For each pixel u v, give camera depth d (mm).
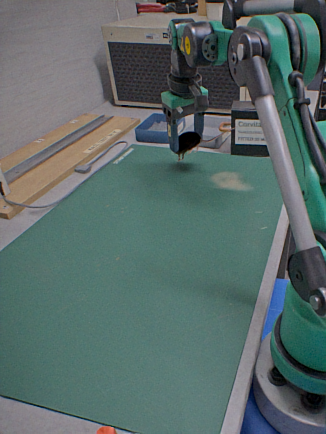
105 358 376
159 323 414
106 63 1090
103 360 374
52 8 853
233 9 468
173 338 397
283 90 308
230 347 388
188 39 469
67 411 331
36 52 828
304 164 307
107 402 338
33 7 800
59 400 339
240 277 476
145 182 689
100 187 673
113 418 326
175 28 536
